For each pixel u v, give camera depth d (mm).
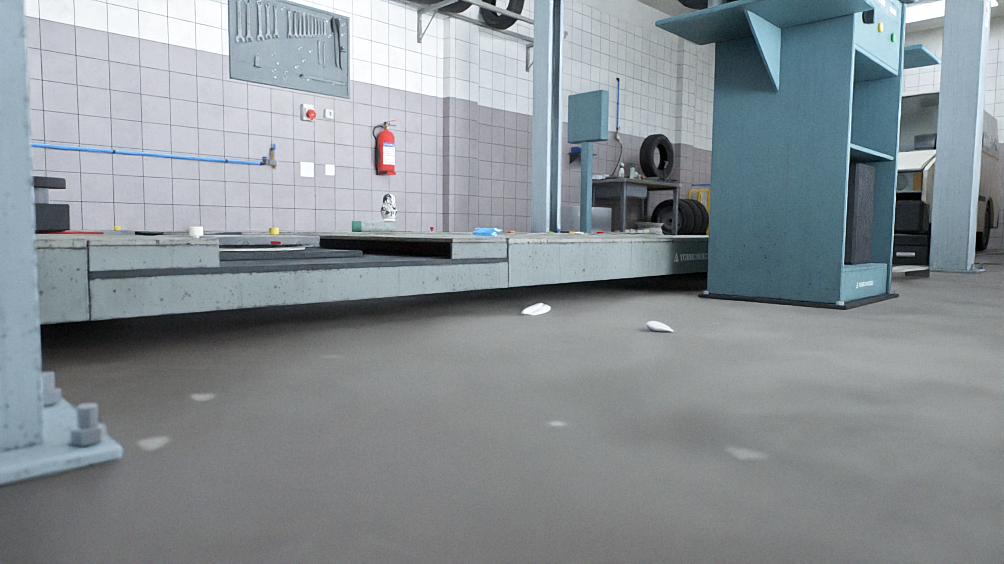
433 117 6664
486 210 7277
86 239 1006
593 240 1899
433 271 1477
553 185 5893
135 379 886
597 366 1002
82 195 4513
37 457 546
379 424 694
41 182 1518
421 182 6604
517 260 1673
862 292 1960
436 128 6700
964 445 644
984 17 3491
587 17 8344
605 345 1186
